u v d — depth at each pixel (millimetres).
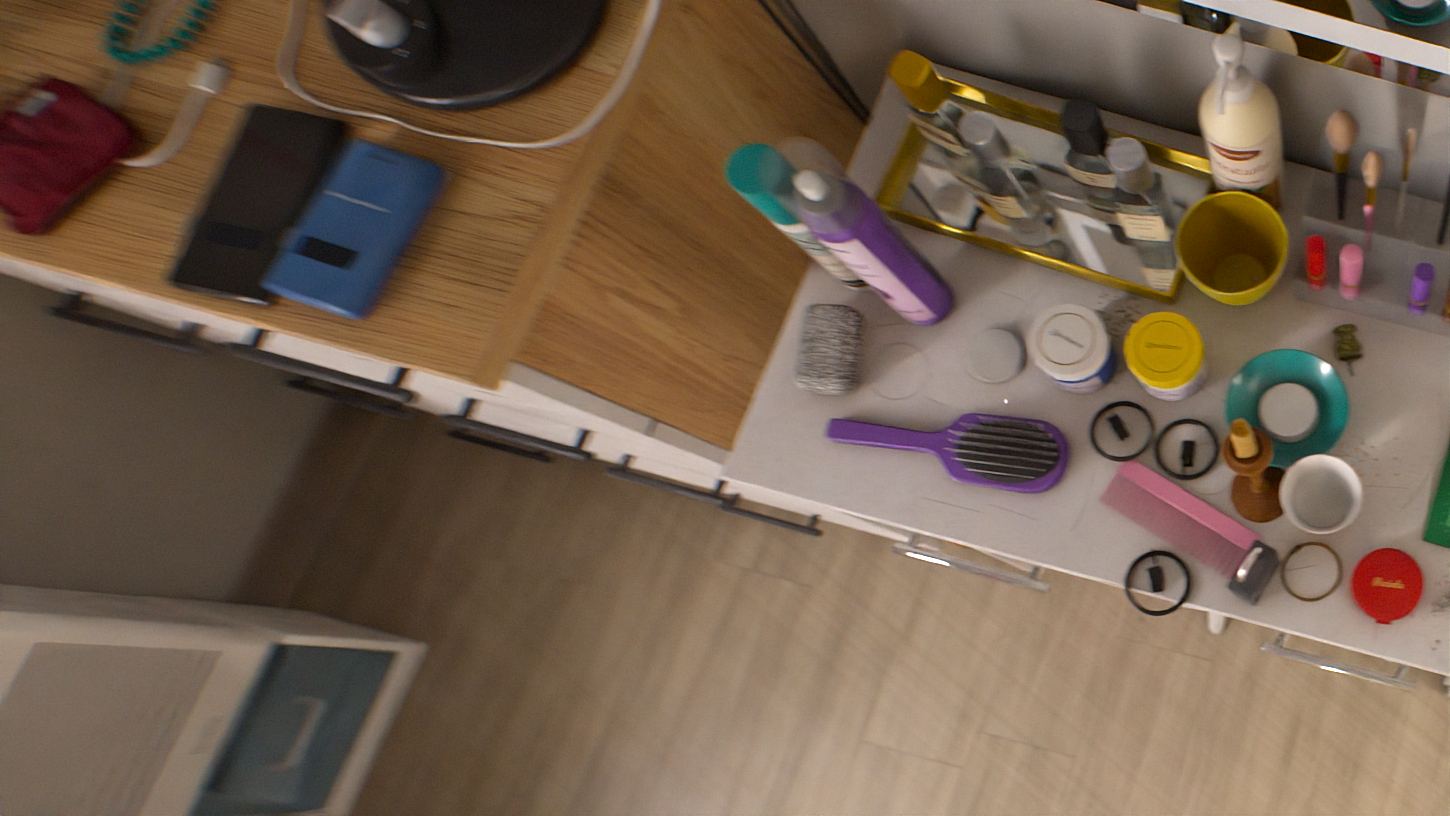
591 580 1497
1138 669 1522
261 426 1376
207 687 1193
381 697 1419
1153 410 820
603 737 1454
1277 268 775
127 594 1276
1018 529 793
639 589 1498
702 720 1468
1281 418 806
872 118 855
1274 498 800
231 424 1340
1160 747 1501
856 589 1519
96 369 1189
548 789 1436
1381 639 794
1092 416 815
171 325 1071
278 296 653
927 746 1481
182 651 1157
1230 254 844
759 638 1496
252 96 678
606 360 769
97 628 1076
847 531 1535
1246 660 1535
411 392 750
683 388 857
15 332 1113
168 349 1252
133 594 1283
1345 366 838
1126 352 774
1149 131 869
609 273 750
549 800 1433
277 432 1397
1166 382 772
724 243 860
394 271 661
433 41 659
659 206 780
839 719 1480
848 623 1508
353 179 655
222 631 1200
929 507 792
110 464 1225
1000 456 780
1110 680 1516
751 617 1501
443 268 663
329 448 1463
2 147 645
